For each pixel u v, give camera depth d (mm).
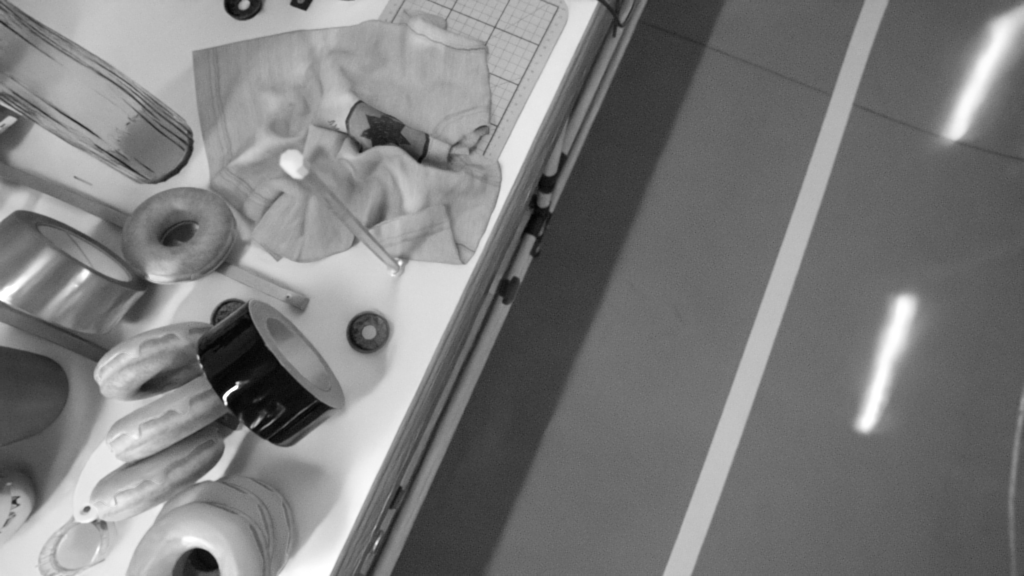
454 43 553
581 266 1593
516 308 1568
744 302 1569
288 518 463
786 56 1731
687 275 1586
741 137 1674
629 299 1572
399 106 545
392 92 552
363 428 499
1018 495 1463
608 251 1602
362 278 528
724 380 1525
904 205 1627
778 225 1616
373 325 515
